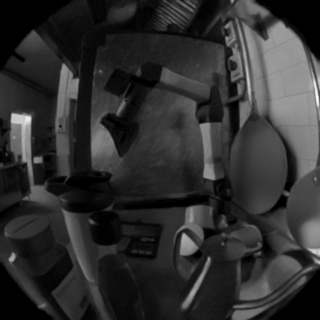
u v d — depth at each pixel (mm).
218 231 486
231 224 523
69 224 220
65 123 2054
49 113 4861
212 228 413
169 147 741
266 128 460
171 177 762
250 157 556
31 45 1644
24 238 115
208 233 480
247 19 388
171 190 771
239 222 530
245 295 216
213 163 556
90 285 253
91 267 229
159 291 258
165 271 320
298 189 329
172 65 687
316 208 258
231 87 748
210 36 921
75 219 213
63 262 155
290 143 424
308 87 303
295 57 312
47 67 2725
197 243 234
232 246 193
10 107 2574
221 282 174
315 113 301
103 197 228
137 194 748
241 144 612
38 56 2112
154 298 238
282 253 311
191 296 195
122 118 445
